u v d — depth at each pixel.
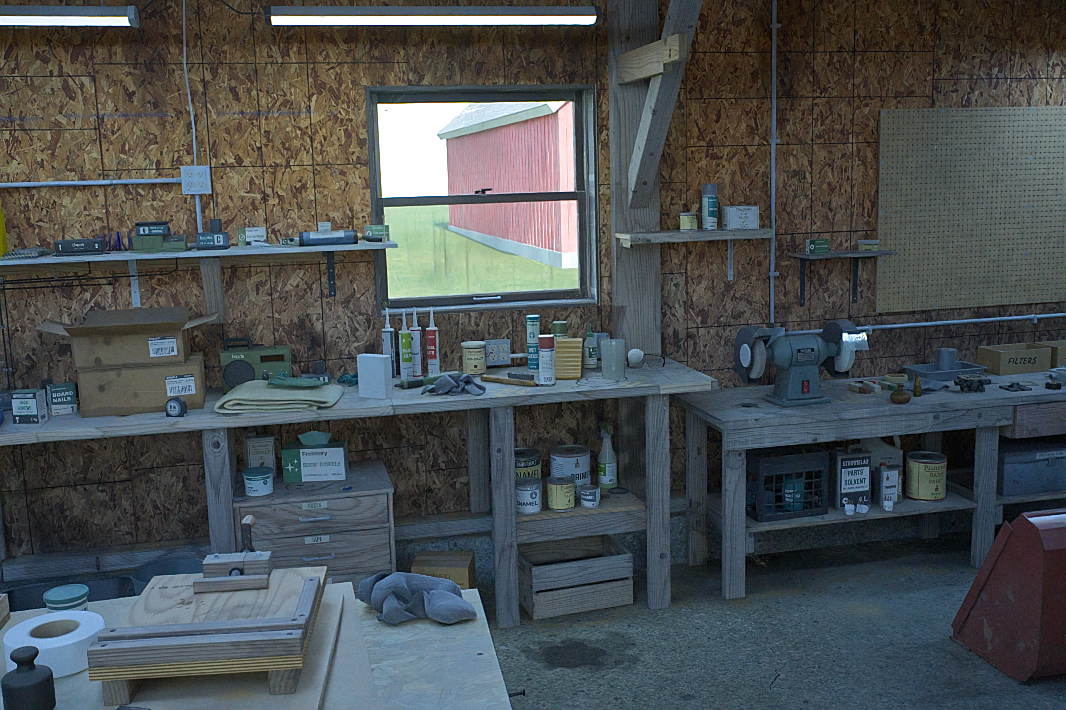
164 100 4.265
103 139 4.236
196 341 4.435
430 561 4.395
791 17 4.808
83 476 4.414
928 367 5.182
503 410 4.173
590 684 3.817
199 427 3.883
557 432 4.855
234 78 4.312
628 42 4.595
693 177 4.818
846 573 4.785
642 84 4.637
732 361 4.999
